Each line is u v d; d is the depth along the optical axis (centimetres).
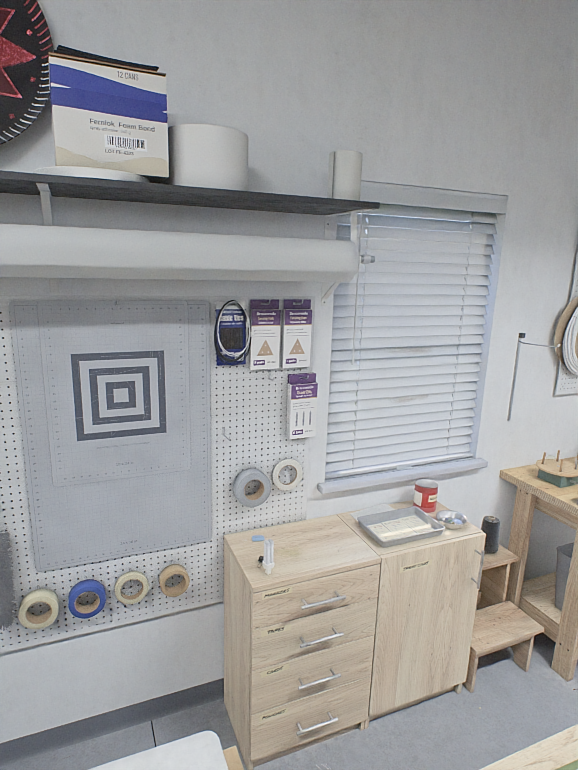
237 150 140.8
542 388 247.6
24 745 185.0
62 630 178.2
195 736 76.5
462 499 243.8
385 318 208.0
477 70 193.4
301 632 175.0
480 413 236.0
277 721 180.2
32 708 183.2
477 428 238.4
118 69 125.1
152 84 129.0
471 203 205.9
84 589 171.6
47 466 162.4
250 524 198.0
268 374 186.2
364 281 198.8
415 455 230.1
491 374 232.4
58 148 123.6
